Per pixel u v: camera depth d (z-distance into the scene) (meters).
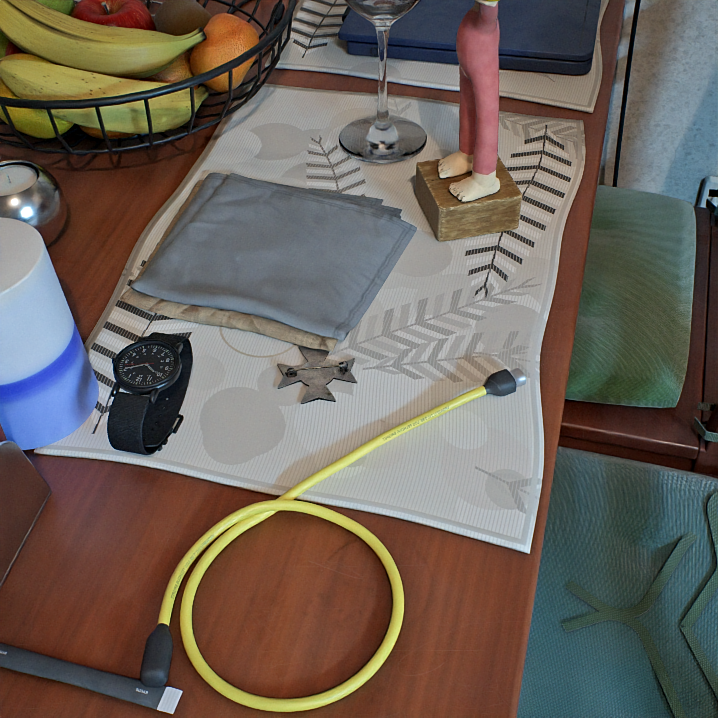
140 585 0.527
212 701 0.481
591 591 0.809
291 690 0.484
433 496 0.559
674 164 1.420
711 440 0.945
